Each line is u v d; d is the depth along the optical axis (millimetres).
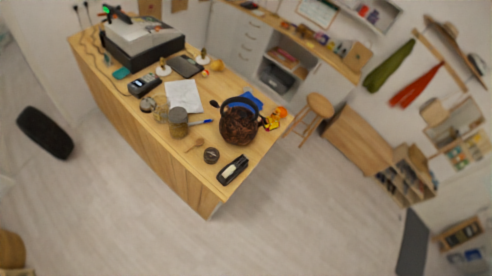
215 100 911
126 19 723
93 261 1046
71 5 743
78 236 1088
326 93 1849
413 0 935
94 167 1393
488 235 1220
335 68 1587
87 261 1027
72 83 1191
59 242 997
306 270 1471
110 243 1163
